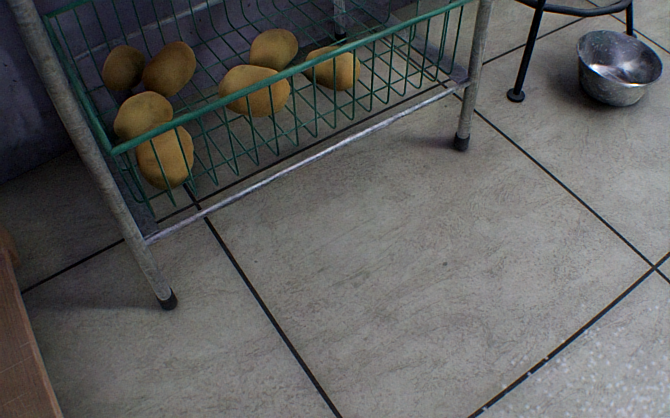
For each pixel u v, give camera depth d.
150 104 0.576
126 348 0.581
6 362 0.491
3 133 0.690
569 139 0.753
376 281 0.625
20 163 0.735
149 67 0.608
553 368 0.552
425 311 0.600
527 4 0.737
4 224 0.691
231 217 0.687
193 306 0.612
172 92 0.624
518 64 0.857
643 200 0.682
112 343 0.585
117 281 0.634
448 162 0.732
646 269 0.619
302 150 0.753
